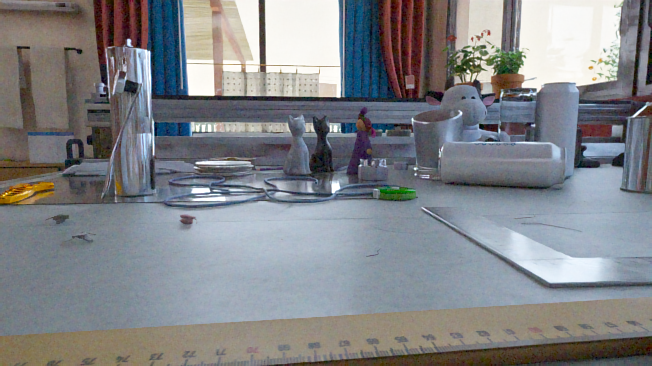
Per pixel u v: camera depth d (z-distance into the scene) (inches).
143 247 11.14
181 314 7.00
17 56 106.58
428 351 5.28
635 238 12.20
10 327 6.52
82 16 110.84
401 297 7.75
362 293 7.94
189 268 9.40
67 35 110.97
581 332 5.79
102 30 103.54
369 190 22.22
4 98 107.40
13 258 10.13
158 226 13.67
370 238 12.15
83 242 11.64
